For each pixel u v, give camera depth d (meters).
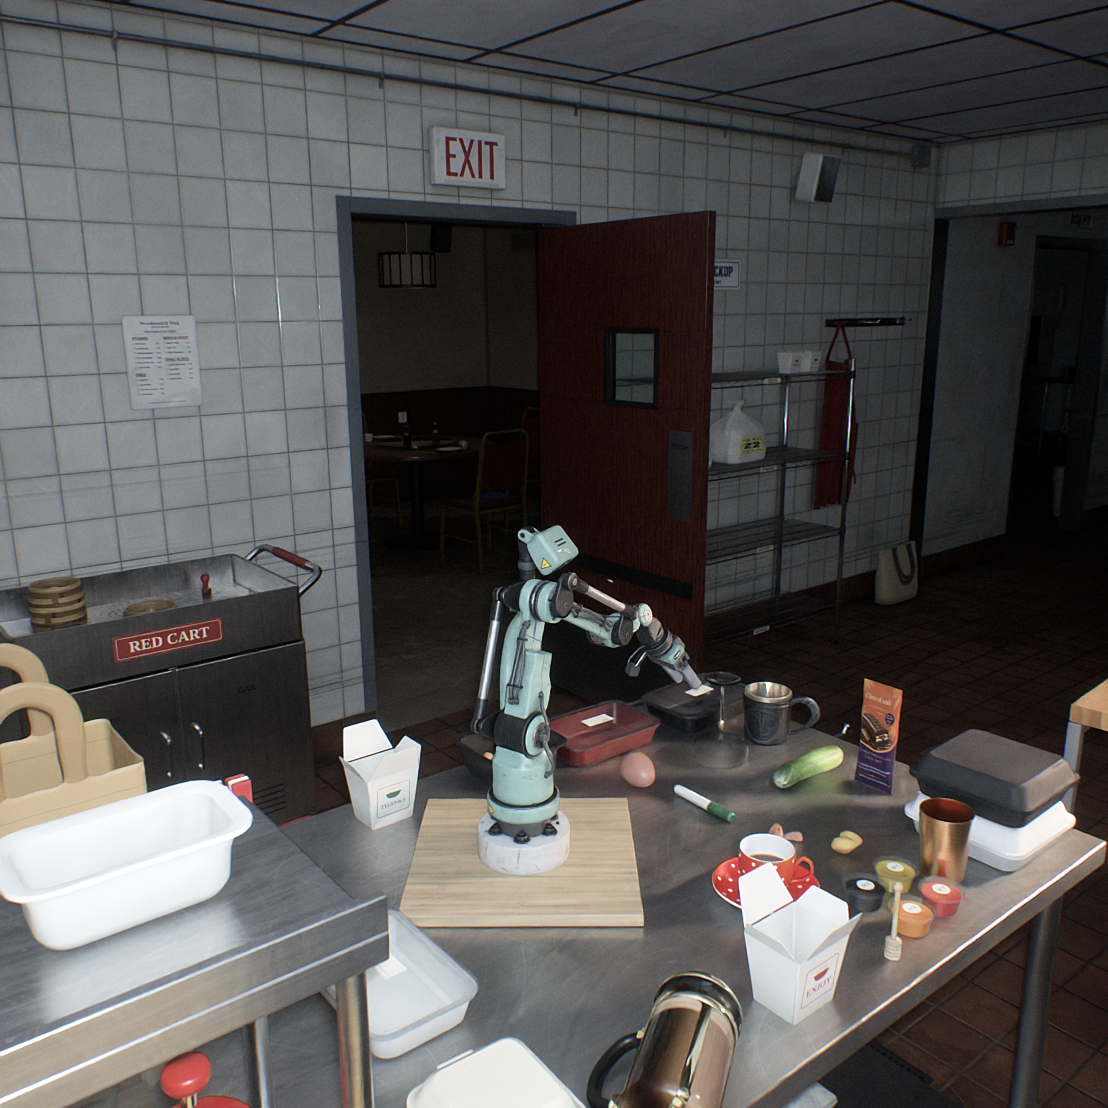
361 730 1.730
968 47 3.558
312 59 3.358
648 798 1.767
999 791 1.504
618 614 1.691
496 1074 1.034
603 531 4.153
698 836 1.638
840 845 1.571
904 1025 2.429
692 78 4.008
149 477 3.276
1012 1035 2.392
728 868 1.515
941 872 1.474
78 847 0.769
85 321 3.071
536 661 1.491
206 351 3.316
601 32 3.327
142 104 3.059
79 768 1.195
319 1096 1.103
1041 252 11.836
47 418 3.054
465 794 1.787
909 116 4.851
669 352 3.696
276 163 3.347
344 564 3.784
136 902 0.727
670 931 1.389
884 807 1.728
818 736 2.016
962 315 6.129
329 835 1.652
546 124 3.987
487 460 6.474
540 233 4.173
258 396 3.455
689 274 3.559
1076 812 3.440
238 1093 1.108
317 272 3.506
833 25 3.268
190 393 3.305
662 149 4.388
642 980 1.288
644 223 3.694
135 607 2.929
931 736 4.058
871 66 3.827
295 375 3.525
